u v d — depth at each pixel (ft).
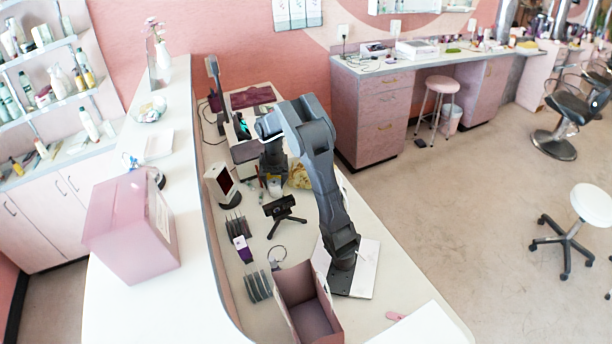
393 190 6.671
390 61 5.647
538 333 3.777
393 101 6.082
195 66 4.715
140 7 3.579
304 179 3.088
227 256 2.425
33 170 3.032
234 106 4.636
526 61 9.790
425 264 5.065
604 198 4.155
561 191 6.607
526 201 6.345
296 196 3.087
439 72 7.934
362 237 2.667
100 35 3.419
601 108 6.191
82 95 3.201
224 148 3.781
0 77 2.534
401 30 6.673
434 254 5.240
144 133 2.339
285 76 5.865
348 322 1.997
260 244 2.560
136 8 3.549
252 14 4.727
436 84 7.053
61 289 3.828
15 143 3.172
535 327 3.873
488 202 6.345
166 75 3.611
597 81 9.501
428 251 5.300
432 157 7.725
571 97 7.595
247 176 3.199
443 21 7.164
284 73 5.811
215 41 4.657
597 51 10.504
